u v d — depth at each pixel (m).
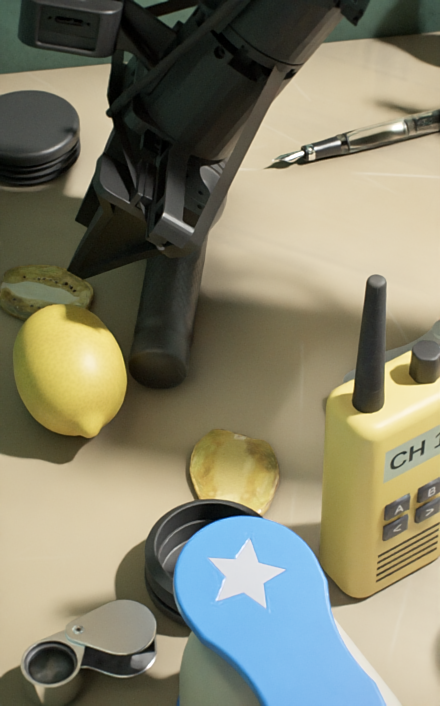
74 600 0.860
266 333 0.980
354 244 1.028
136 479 0.911
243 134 0.878
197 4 0.919
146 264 1.018
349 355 0.968
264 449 0.918
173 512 0.864
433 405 0.790
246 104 0.893
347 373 0.936
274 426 0.934
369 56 1.147
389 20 1.153
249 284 1.006
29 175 1.057
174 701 0.821
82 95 1.122
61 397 0.896
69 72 1.138
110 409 0.908
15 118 1.068
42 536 0.886
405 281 1.007
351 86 1.126
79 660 0.816
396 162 1.076
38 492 0.905
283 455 0.921
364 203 1.052
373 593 0.861
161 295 0.956
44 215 1.047
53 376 0.896
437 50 1.151
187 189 0.904
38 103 1.078
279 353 0.970
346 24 1.150
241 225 1.039
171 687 0.826
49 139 1.055
